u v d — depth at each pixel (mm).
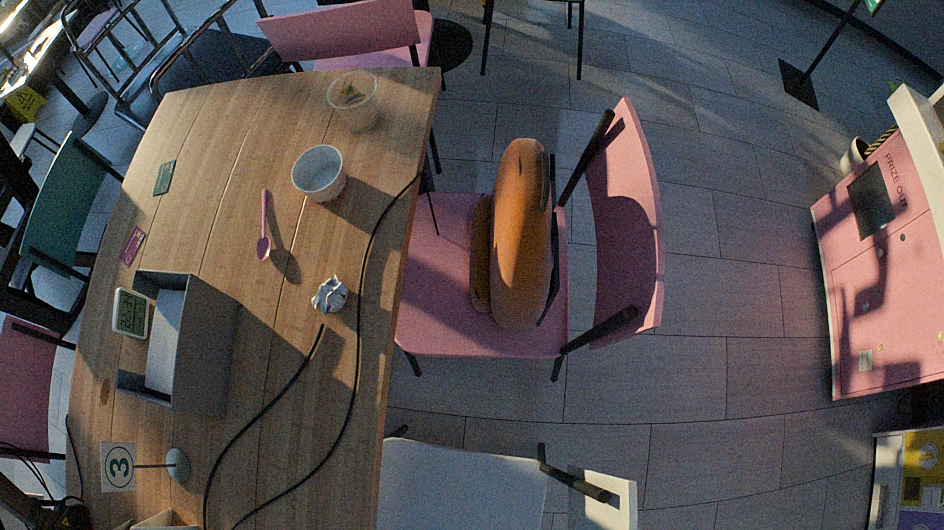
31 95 1839
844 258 1223
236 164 737
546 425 1262
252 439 557
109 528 456
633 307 575
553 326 914
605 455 1222
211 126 778
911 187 829
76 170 778
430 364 1332
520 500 782
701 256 1459
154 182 732
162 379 485
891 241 943
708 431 1233
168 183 727
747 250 1467
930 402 1051
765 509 1104
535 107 1689
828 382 1262
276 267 659
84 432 525
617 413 1270
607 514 507
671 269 1441
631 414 1267
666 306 1393
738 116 1714
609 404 1282
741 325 1362
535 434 1252
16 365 548
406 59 1198
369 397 589
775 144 1665
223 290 644
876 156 1005
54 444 1100
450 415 1275
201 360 515
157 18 2216
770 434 1210
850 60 2037
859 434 1164
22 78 1075
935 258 720
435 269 959
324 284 614
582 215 1513
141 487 503
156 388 480
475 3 1963
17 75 1110
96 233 1513
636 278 630
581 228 1495
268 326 624
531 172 599
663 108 1706
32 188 1077
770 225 1508
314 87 801
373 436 569
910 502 784
